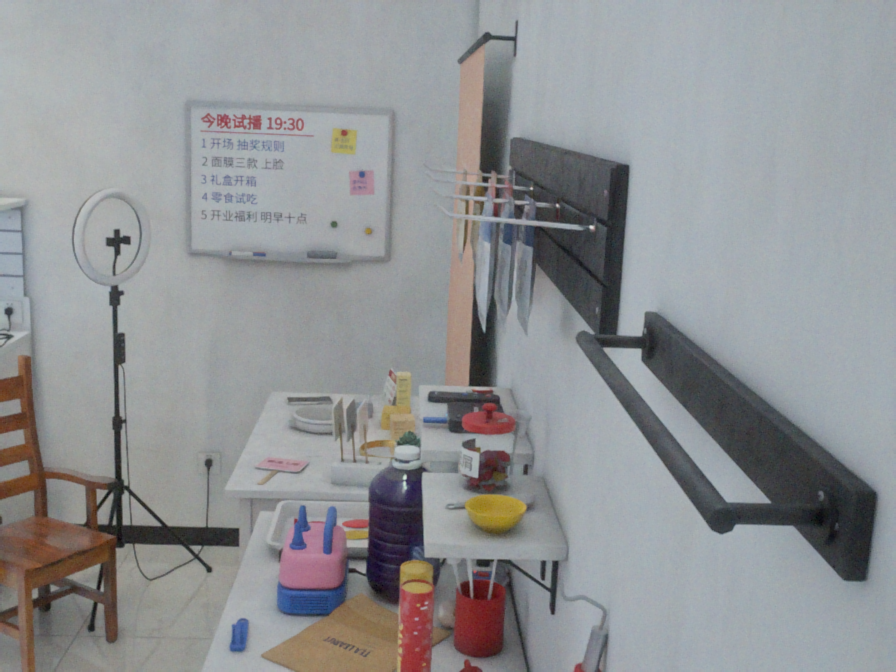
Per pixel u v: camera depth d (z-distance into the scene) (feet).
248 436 13.921
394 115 13.161
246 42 12.913
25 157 13.083
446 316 13.703
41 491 11.879
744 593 2.468
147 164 13.160
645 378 3.535
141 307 13.518
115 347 12.194
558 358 5.487
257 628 6.533
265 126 13.085
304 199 13.285
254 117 13.058
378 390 13.866
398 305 13.648
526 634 6.390
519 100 7.859
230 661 6.134
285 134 13.114
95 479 11.602
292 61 12.980
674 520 3.107
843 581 1.929
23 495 13.412
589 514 4.464
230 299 13.544
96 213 13.256
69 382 13.678
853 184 1.946
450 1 12.912
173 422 13.841
